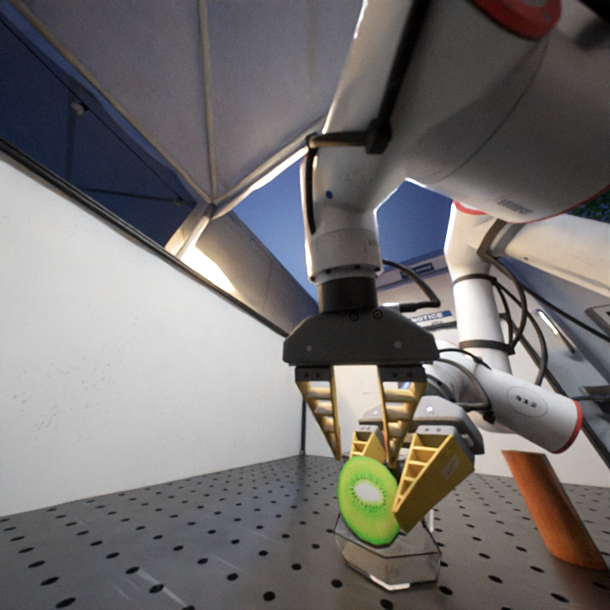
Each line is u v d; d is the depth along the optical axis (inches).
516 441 27.07
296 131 35.16
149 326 21.20
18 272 14.44
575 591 7.42
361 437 9.82
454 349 11.41
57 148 60.68
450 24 2.62
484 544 10.28
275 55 29.87
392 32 2.98
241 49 30.21
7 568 7.65
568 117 3.73
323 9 26.38
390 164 4.66
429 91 3.27
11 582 7.02
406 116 3.67
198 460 22.19
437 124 3.78
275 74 31.15
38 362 14.30
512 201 5.20
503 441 27.57
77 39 27.41
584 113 3.73
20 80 44.21
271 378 37.52
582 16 3.72
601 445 23.14
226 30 29.33
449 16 2.57
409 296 56.53
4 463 12.13
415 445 7.14
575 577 8.14
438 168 4.62
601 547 10.35
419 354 5.88
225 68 31.91
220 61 31.54
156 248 23.27
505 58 2.90
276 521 12.00
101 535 10.00
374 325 6.37
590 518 13.84
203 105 35.11
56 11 25.64
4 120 57.37
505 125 3.75
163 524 11.24
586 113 3.74
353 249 6.20
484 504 15.92
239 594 6.83
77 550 8.82
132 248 21.81
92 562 8.12
